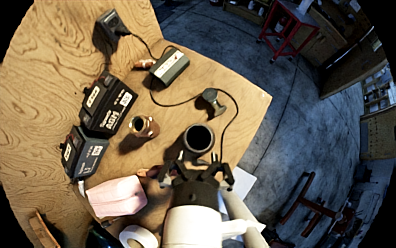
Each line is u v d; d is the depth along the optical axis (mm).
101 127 328
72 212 398
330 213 424
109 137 421
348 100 1245
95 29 211
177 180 201
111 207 264
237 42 1479
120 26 241
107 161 406
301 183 1135
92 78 314
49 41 97
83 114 286
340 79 844
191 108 422
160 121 420
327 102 1276
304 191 958
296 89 1334
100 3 157
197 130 409
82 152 289
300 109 1289
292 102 1309
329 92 1055
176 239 90
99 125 316
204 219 113
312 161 1168
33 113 133
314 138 1214
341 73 837
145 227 358
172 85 439
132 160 403
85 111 287
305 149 1204
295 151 1213
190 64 450
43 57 105
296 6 648
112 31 238
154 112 426
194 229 100
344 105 1240
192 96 428
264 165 1216
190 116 418
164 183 202
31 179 124
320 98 1294
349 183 961
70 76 227
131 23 307
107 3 175
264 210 1123
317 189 1084
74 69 229
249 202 1157
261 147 1250
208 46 1480
